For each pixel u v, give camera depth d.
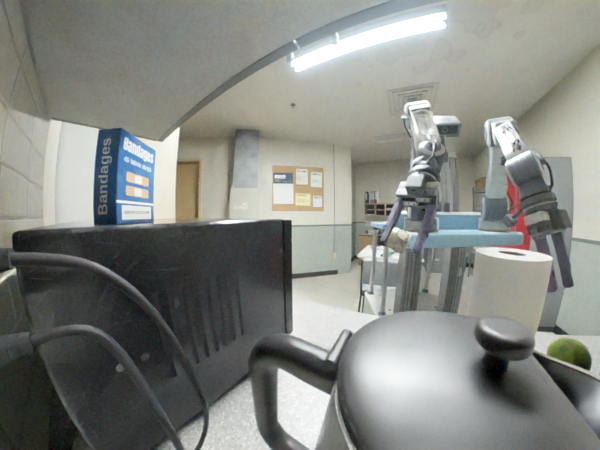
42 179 0.231
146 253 0.142
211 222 0.210
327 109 2.101
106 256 0.111
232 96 1.749
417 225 0.611
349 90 1.691
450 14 0.676
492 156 0.438
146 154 0.177
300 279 3.207
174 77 0.242
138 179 0.165
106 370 0.096
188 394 0.161
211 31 0.170
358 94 1.749
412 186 0.293
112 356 0.103
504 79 1.038
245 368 0.248
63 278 0.081
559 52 0.558
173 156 1.171
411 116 0.439
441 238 0.523
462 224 0.667
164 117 0.363
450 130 0.607
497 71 0.986
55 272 0.077
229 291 0.231
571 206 0.875
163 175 1.118
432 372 0.053
